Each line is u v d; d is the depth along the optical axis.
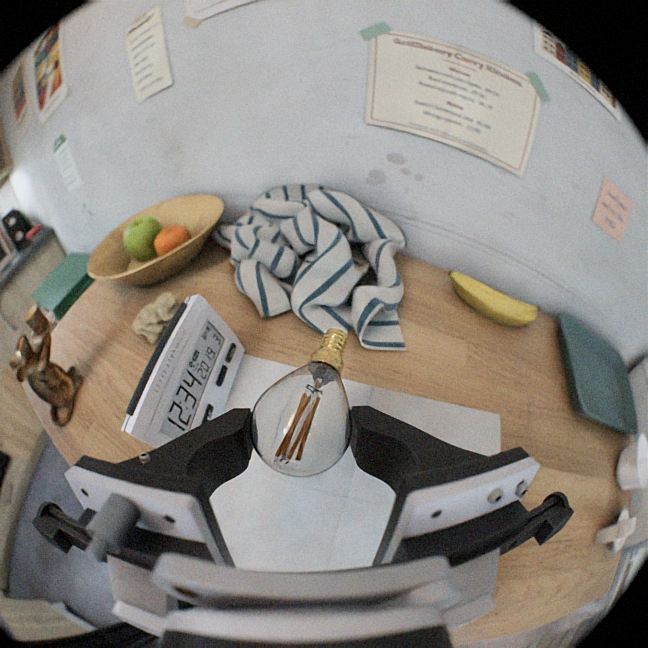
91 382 0.251
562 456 0.161
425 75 0.133
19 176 0.475
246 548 0.158
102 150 0.349
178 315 0.191
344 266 0.249
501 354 0.246
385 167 0.262
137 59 0.151
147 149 0.337
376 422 0.100
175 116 0.270
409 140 0.217
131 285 0.351
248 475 0.194
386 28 0.092
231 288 0.324
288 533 0.166
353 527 0.166
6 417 0.685
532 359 0.238
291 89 0.207
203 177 0.371
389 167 0.259
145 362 0.264
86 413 0.227
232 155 0.321
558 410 0.193
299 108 0.230
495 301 0.254
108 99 0.225
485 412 0.209
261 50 0.157
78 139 0.317
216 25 0.115
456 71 0.109
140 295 0.334
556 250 0.205
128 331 0.294
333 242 0.247
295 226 0.278
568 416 0.185
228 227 0.356
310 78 0.187
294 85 0.201
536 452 0.174
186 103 0.246
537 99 0.072
